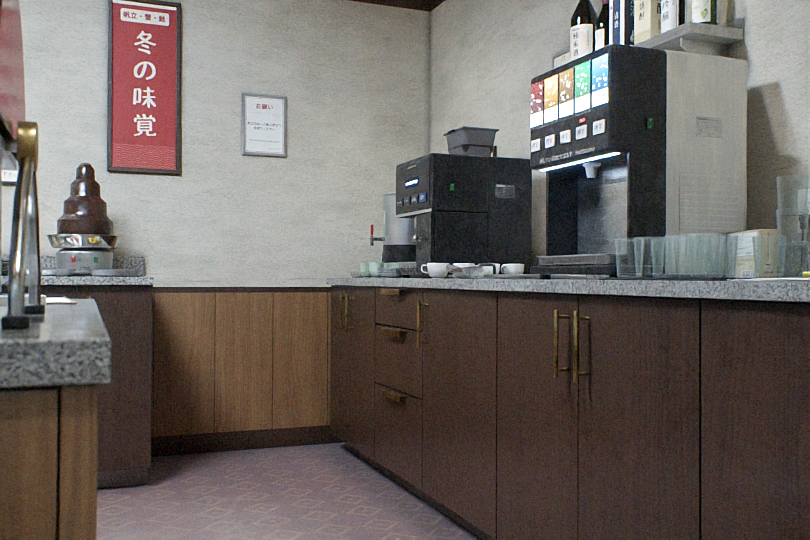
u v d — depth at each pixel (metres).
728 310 1.627
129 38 4.025
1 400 0.686
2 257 3.801
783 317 1.500
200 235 4.156
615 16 2.819
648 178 2.155
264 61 4.282
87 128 3.960
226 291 4.203
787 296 1.461
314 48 4.383
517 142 3.691
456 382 2.810
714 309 1.663
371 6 4.505
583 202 2.519
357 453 4.091
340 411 4.079
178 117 4.100
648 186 2.155
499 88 3.856
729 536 1.622
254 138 4.254
